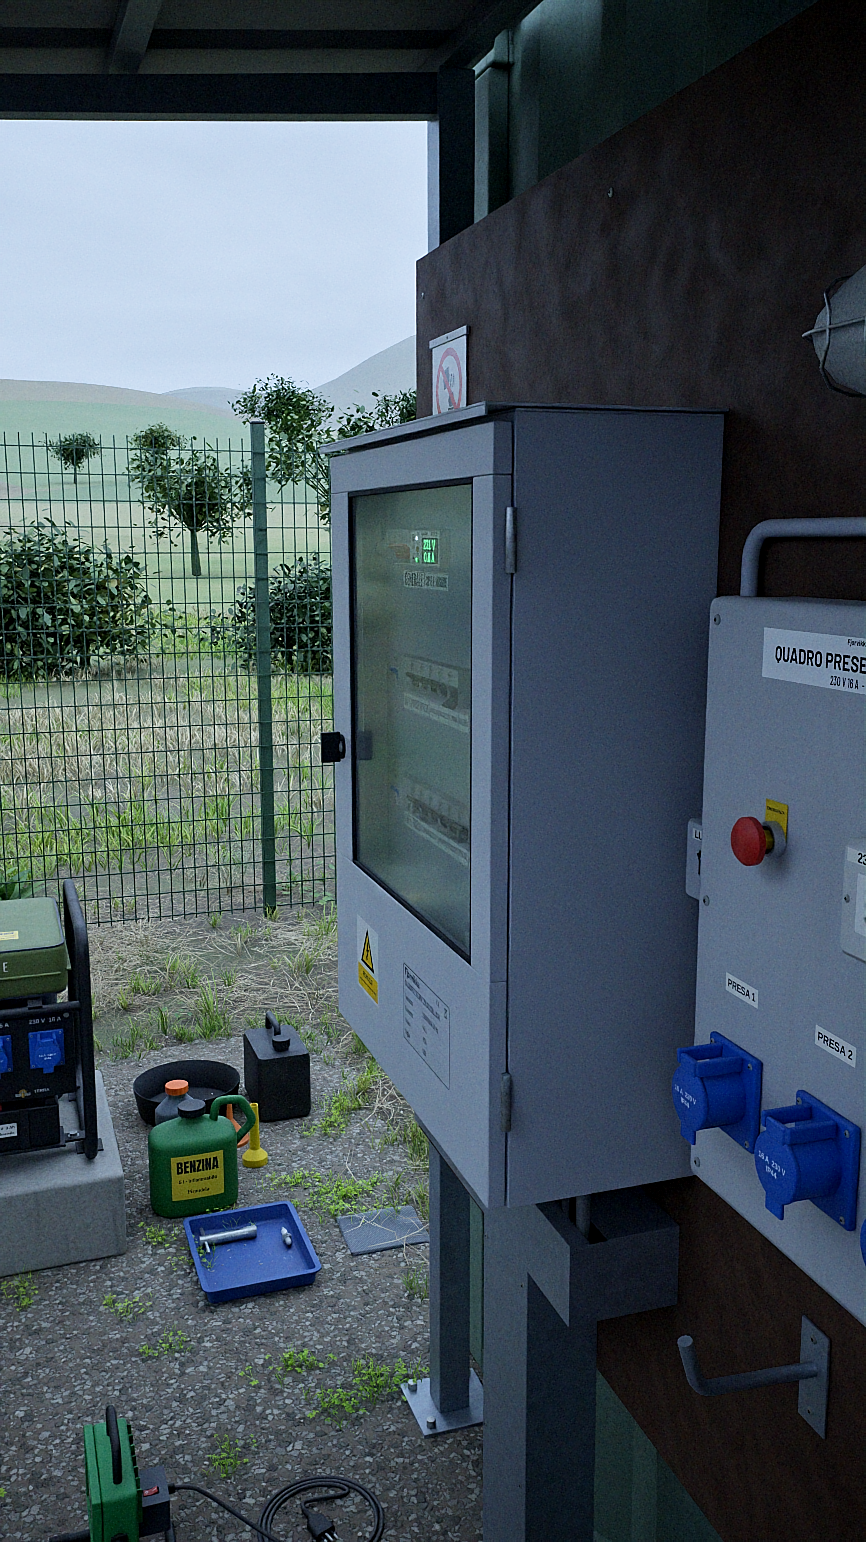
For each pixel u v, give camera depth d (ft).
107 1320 8.912
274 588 51.132
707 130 4.150
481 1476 7.446
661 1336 4.947
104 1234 9.617
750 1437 4.384
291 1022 14.241
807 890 3.339
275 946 16.951
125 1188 10.687
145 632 51.370
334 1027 13.870
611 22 5.664
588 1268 4.649
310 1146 11.396
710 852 3.781
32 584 47.669
